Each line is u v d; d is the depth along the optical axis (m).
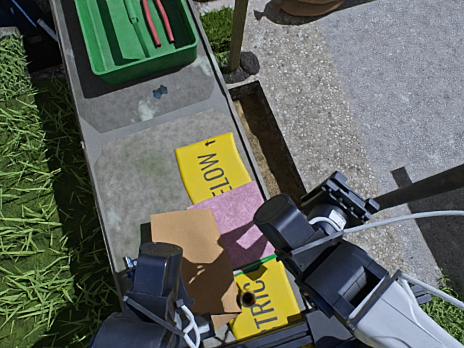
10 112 1.183
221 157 0.727
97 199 0.702
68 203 1.073
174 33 0.817
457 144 1.762
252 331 0.625
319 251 0.360
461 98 1.846
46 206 1.071
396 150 1.747
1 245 1.031
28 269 1.007
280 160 1.888
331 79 1.868
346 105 1.821
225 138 0.740
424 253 1.591
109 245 0.678
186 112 0.773
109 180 0.711
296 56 1.910
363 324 0.279
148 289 0.349
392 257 1.584
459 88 1.864
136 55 0.797
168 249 0.389
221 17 1.848
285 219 0.346
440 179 0.476
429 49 1.940
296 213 0.348
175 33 0.817
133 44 0.806
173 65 0.779
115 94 0.771
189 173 0.715
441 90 1.859
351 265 0.315
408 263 1.577
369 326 0.276
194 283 0.615
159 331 0.312
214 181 0.711
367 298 0.291
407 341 0.258
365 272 0.310
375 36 1.960
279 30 1.962
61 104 1.191
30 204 1.074
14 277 1.000
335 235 0.356
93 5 0.840
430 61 1.915
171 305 0.392
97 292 0.988
